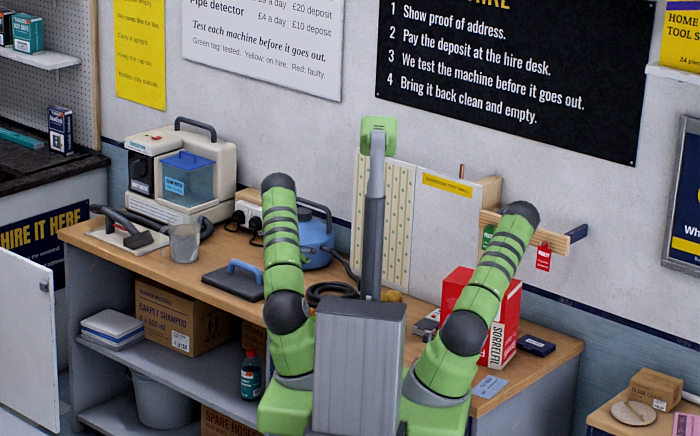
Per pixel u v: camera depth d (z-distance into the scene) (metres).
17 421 3.400
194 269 4.665
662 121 3.882
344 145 4.719
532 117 4.167
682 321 4.012
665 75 3.594
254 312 4.364
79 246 4.883
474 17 4.211
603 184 4.067
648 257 4.031
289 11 4.707
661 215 3.965
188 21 5.057
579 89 4.031
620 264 4.102
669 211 3.919
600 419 3.922
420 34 4.367
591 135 4.045
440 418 3.383
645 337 4.112
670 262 3.962
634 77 3.899
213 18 4.965
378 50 4.500
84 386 5.232
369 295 3.321
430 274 4.448
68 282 5.022
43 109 5.783
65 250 4.981
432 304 4.473
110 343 5.017
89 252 5.062
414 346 4.181
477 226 4.266
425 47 4.368
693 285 3.956
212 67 5.055
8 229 5.306
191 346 4.976
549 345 4.180
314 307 4.403
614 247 4.100
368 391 3.236
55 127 5.593
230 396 4.730
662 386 3.979
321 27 4.629
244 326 5.040
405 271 4.517
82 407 5.254
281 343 3.482
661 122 3.885
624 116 3.954
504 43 4.163
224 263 4.723
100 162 5.555
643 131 3.931
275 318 3.459
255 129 4.990
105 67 5.467
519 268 4.358
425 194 4.372
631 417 3.911
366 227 3.263
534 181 4.230
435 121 4.426
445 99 4.370
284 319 3.454
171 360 4.964
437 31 4.320
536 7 4.054
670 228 3.932
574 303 4.252
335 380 3.242
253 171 5.057
